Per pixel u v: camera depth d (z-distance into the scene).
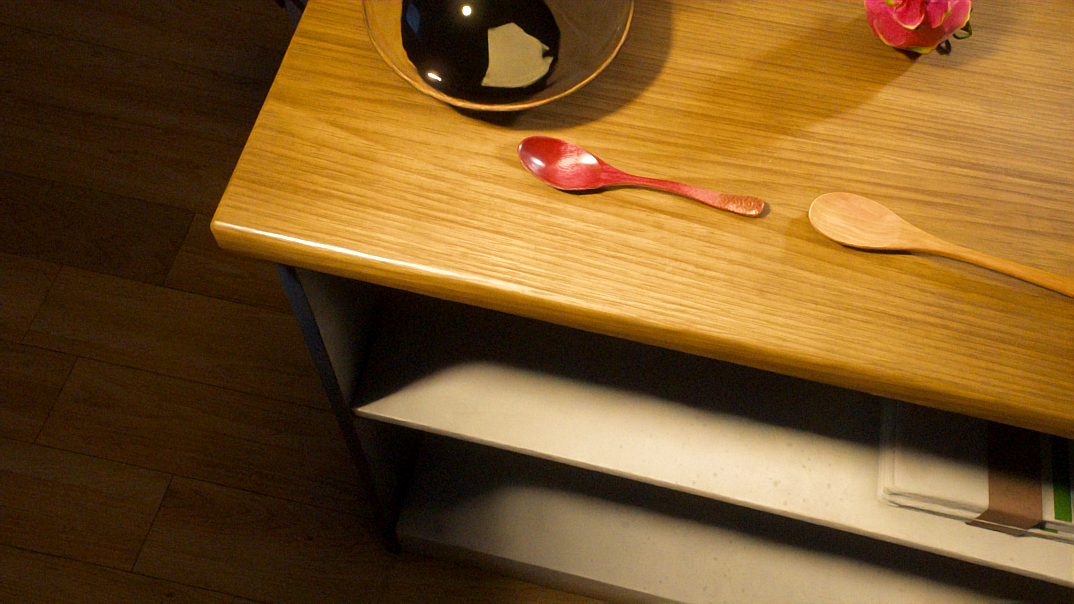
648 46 0.897
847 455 1.184
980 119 0.866
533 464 1.691
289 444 1.825
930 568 1.630
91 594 1.708
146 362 1.892
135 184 2.063
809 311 0.783
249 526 1.760
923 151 0.851
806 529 1.652
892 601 1.606
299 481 1.796
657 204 0.824
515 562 1.630
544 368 1.225
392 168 0.835
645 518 1.654
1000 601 1.611
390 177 0.831
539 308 0.797
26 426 1.834
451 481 1.676
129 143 2.107
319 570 1.728
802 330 0.775
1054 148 0.854
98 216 2.029
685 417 1.200
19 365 1.886
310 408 1.856
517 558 1.622
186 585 1.715
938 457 1.118
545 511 1.656
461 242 0.805
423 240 0.805
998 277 0.799
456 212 0.817
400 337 1.240
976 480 1.108
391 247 0.801
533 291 0.787
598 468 1.179
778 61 0.892
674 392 1.214
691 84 0.879
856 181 0.837
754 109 0.868
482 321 1.252
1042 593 1.618
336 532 1.757
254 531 1.756
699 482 1.166
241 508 1.773
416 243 0.803
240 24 2.253
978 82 0.884
